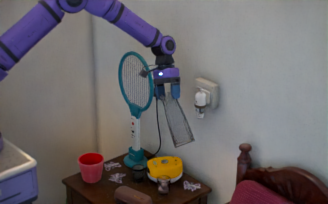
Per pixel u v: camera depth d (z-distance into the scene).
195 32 2.239
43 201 2.937
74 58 2.758
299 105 1.960
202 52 2.242
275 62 1.983
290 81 1.958
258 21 1.987
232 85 2.172
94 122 2.987
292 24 1.883
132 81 2.650
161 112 2.554
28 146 2.753
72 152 2.955
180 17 2.278
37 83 2.663
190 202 2.322
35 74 2.639
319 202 1.934
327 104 1.872
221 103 2.246
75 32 2.709
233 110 2.208
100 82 2.857
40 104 2.716
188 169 2.528
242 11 2.028
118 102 2.788
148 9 2.412
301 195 1.986
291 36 1.900
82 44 2.761
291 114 1.998
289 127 2.022
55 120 2.809
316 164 1.979
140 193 2.253
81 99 2.875
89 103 2.919
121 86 2.471
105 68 2.786
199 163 2.458
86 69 2.830
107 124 2.923
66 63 2.736
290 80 1.957
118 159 2.590
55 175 2.931
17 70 2.567
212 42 2.185
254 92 2.098
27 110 2.678
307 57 1.877
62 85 2.765
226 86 2.198
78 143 2.962
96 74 2.863
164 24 2.363
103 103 2.893
